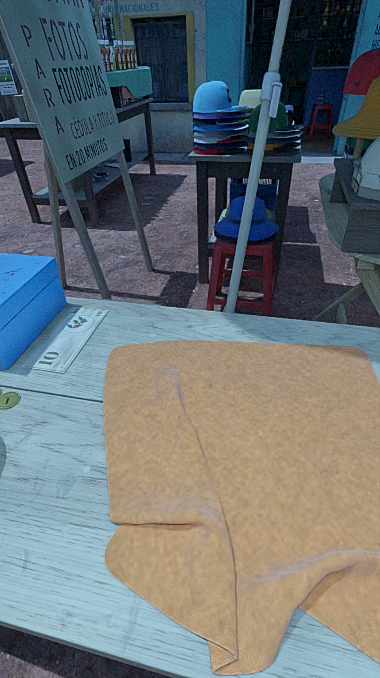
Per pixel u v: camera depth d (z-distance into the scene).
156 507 0.326
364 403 0.428
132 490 0.349
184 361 0.497
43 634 0.269
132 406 0.436
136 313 0.597
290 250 2.565
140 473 0.365
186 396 0.446
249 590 0.275
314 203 3.329
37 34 1.288
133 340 0.541
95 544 0.315
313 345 0.515
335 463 0.367
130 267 2.433
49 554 0.310
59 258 2.082
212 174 1.821
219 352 0.509
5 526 0.330
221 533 0.300
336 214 1.140
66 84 1.455
